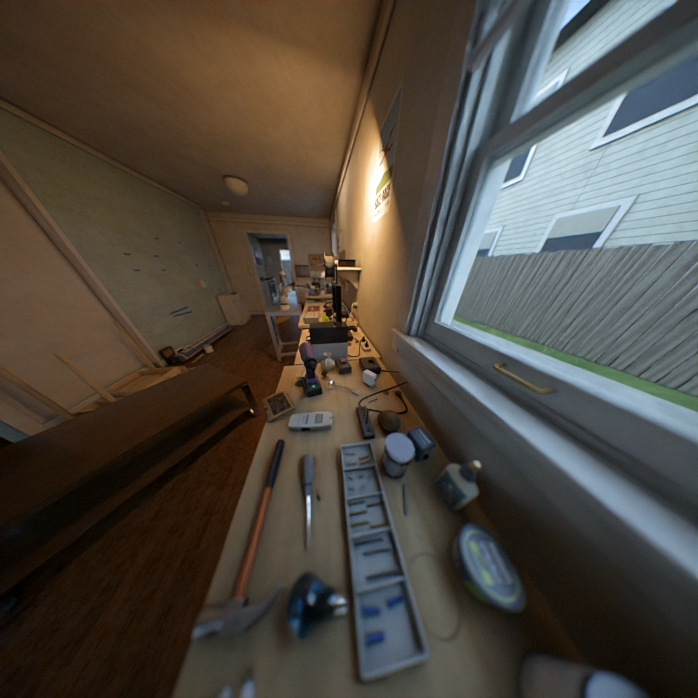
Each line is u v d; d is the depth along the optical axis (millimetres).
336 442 510
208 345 2508
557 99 277
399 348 803
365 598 264
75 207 1469
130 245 1891
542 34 316
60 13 748
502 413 334
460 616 252
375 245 1041
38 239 1299
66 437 816
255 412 1432
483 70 356
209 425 1195
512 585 244
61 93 1100
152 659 541
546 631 242
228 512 880
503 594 237
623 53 216
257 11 741
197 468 1072
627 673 220
